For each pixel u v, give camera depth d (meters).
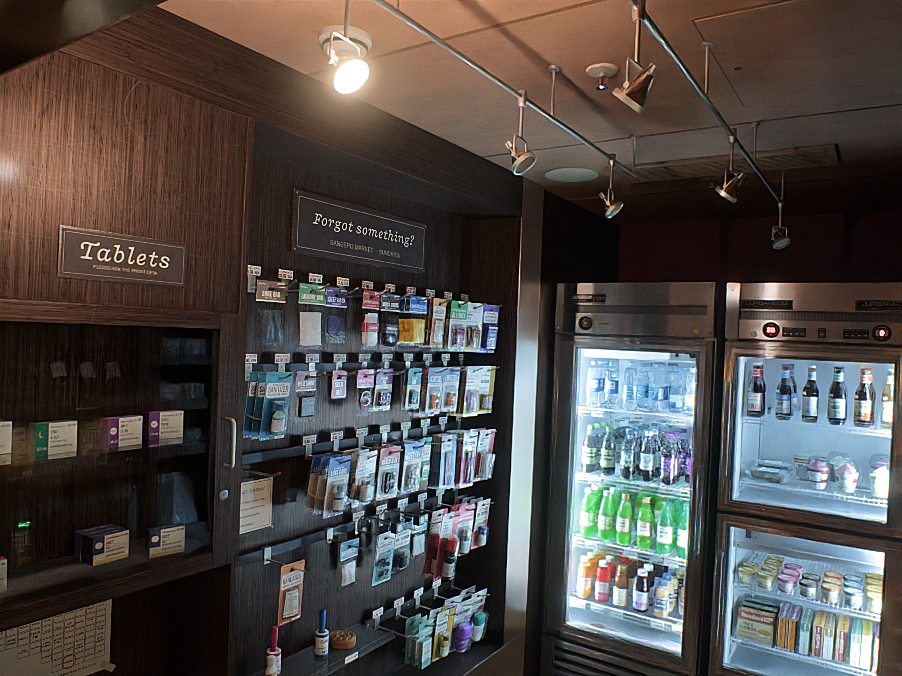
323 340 2.183
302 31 1.499
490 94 1.852
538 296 2.933
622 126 2.078
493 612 2.818
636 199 3.134
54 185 1.236
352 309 2.294
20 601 1.248
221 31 1.510
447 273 2.769
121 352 1.608
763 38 1.417
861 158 2.283
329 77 1.772
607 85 1.747
